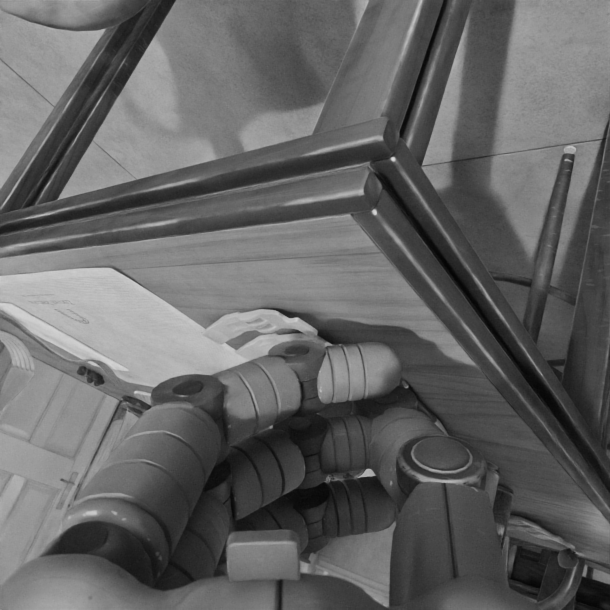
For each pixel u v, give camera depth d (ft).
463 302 0.890
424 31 1.268
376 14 1.351
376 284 0.874
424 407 1.319
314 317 1.087
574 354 2.660
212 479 0.728
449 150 4.082
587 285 2.793
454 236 0.864
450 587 0.427
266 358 0.786
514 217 4.495
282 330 1.219
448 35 1.358
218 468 0.750
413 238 0.771
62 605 0.374
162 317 1.448
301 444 0.814
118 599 0.392
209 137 4.958
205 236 0.933
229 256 0.971
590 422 2.469
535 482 1.640
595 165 3.738
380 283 0.866
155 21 3.067
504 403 1.146
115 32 2.885
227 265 1.008
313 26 3.529
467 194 4.444
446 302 0.851
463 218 4.734
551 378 1.218
